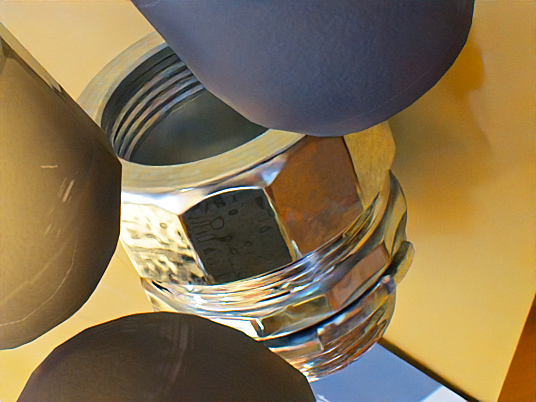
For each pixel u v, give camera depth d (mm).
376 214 144
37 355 251
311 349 144
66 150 84
